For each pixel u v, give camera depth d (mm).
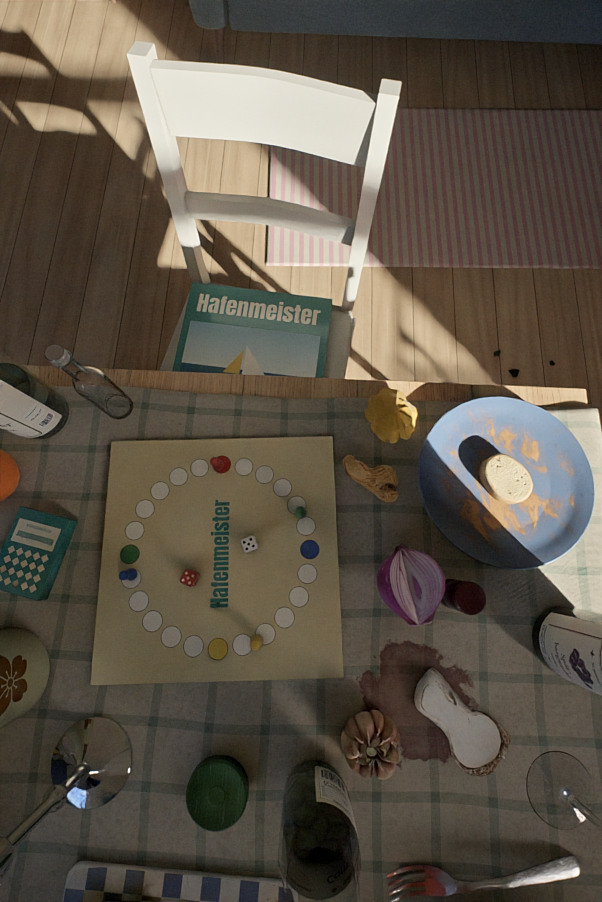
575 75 1659
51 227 1473
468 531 467
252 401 516
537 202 1501
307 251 1447
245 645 443
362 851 402
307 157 1548
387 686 438
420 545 474
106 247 1454
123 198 1505
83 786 401
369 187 626
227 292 822
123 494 482
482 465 479
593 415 509
